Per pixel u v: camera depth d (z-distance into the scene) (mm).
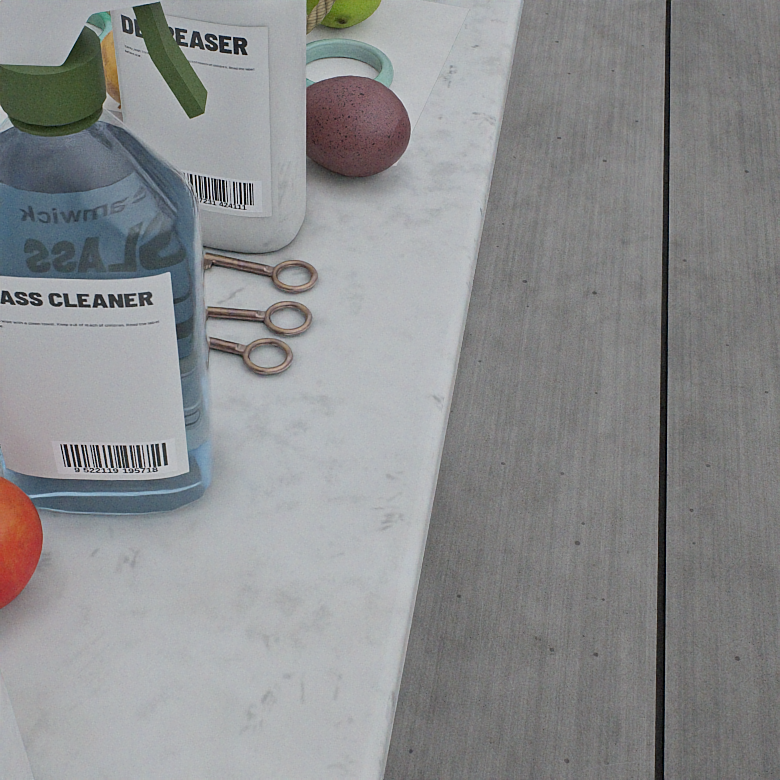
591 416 1681
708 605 1472
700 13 2478
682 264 1919
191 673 524
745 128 2194
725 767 1326
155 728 505
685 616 1459
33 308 486
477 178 782
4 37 426
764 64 2351
